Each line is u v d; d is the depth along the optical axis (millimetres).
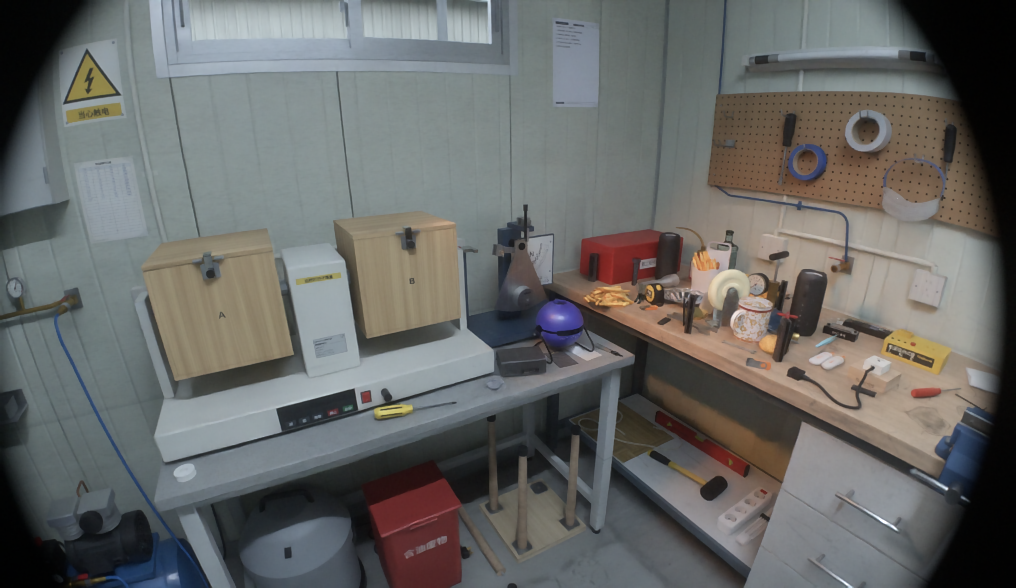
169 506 804
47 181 858
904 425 778
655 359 2132
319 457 932
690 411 1997
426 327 1340
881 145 1086
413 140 1373
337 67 1201
